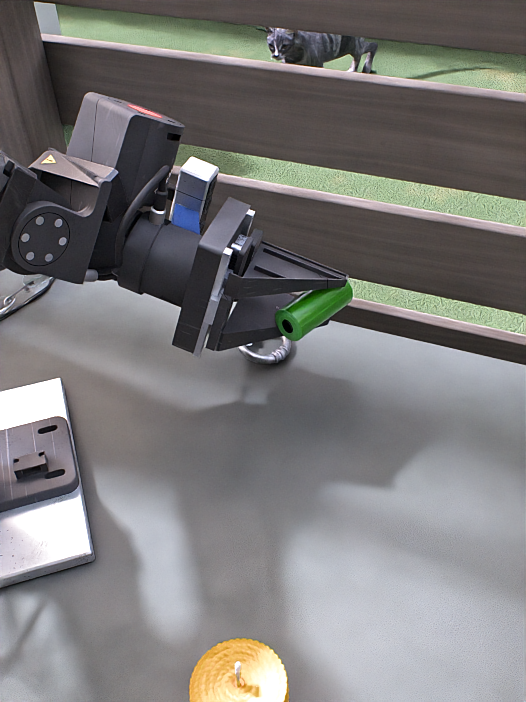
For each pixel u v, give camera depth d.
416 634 0.500
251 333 0.576
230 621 0.512
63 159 0.528
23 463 0.579
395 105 0.710
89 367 0.702
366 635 0.501
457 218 0.773
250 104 0.768
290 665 0.488
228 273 0.552
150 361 0.704
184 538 0.561
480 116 0.686
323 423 0.640
